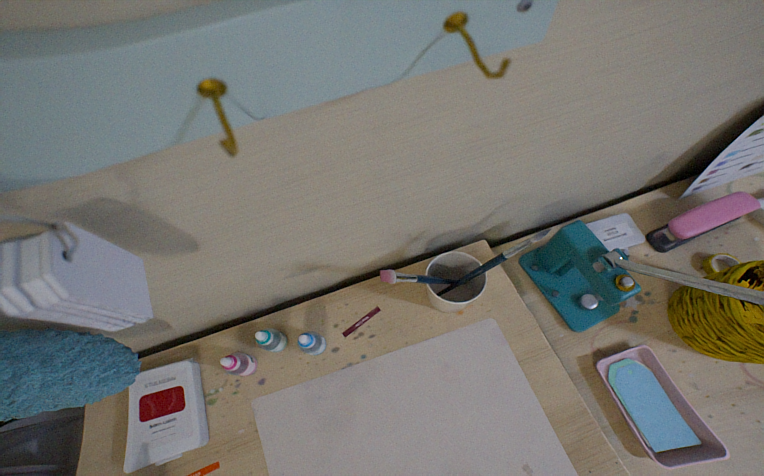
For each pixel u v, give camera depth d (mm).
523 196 485
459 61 212
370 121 256
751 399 499
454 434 435
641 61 304
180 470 428
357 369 469
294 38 165
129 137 180
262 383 465
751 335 432
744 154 558
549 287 554
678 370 512
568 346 530
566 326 541
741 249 583
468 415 443
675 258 580
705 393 500
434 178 359
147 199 247
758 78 413
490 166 377
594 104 339
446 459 424
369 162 298
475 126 305
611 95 335
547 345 475
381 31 177
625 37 269
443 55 204
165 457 416
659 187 691
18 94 148
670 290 559
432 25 184
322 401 454
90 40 144
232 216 299
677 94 379
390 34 180
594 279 466
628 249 571
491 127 315
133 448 420
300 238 373
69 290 188
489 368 465
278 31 159
